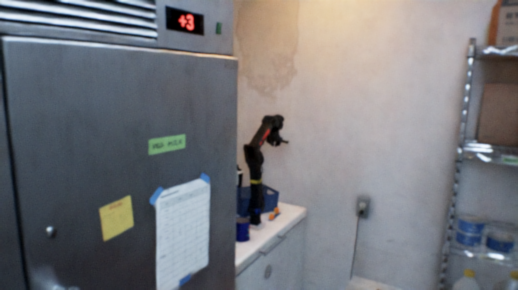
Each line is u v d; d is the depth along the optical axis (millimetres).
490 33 1578
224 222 1172
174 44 910
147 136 841
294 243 2161
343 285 2305
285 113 2322
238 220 1837
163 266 941
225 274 1214
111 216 779
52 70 633
